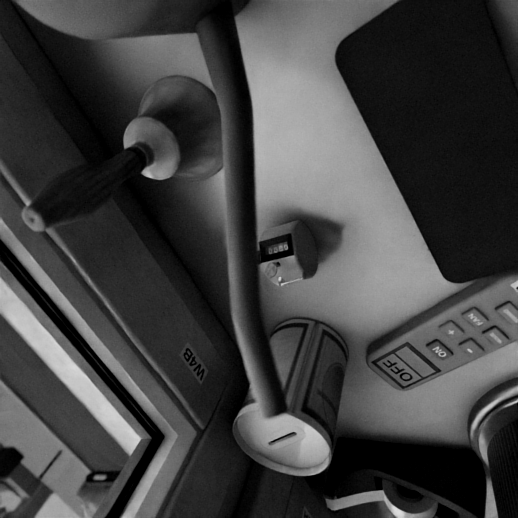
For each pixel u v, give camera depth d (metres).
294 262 0.287
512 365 0.332
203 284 0.394
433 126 0.236
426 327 0.316
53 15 0.170
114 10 0.164
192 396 0.326
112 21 0.169
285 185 0.310
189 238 0.368
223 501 0.354
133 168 0.241
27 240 0.256
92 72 0.310
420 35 0.215
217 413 0.347
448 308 0.304
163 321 0.321
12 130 0.253
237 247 0.166
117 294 0.289
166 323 0.323
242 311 0.154
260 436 0.321
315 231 0.323
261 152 0.302
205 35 0.214
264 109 0.284
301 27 0.249
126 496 0.287
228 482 0.335
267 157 0.302
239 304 0.155
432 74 0.222
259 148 0.300
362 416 0.424
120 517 0.277
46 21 0.179
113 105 0.320
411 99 0.232
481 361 0.339
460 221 0.261
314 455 0.311
